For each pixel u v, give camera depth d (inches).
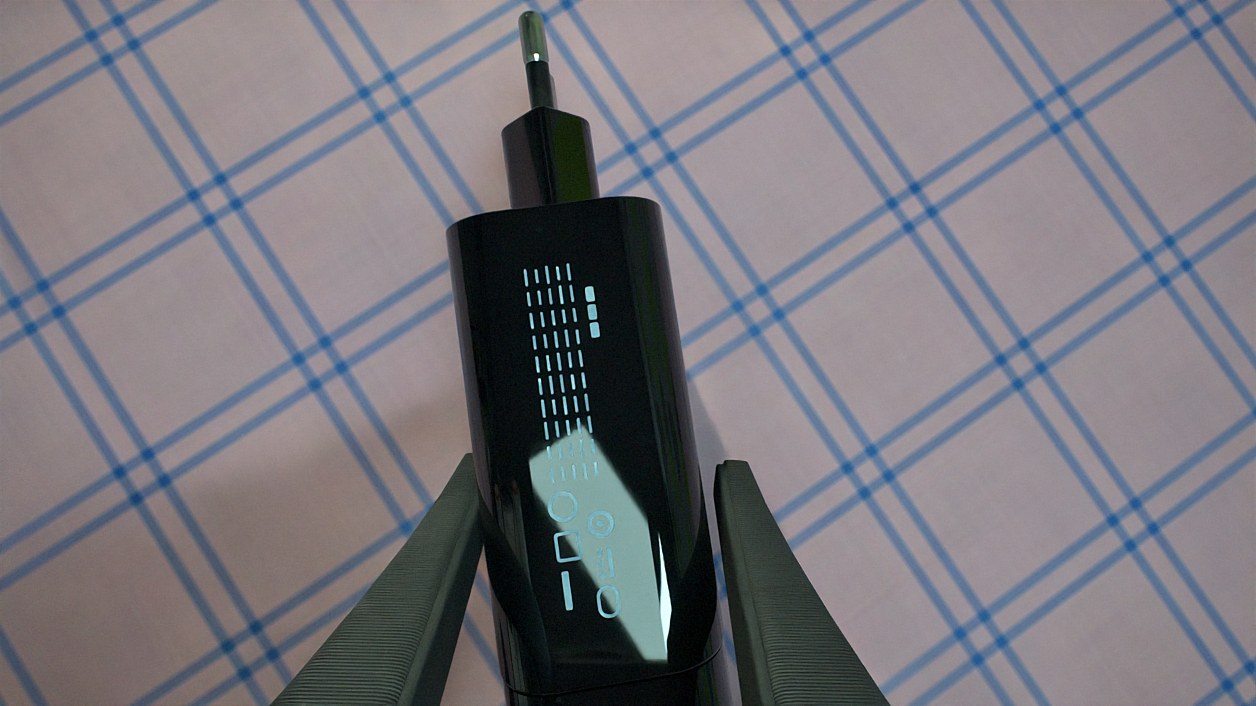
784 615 2.77
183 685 5.06
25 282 5.25
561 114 3.74
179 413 5.22
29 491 5.12
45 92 5.38
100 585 5.09
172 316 5.28
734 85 5.64
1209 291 5.68
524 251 3.12
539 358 3.08
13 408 5.17
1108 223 5.69
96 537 5.12
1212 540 5.50
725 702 3.13
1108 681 5.37
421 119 5.50
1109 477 5.51
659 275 3.25
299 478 5.22
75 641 5.05
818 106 5.66
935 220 5.62
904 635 5.33
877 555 5.37
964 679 5.32
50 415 5.18
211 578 5.13
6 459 5.14
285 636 5.12
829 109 5.66
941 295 5.57
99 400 5.20
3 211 5.29
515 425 3.05
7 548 5.08
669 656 3.00
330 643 2.56
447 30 5.57
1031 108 5.74
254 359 5.28
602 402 3.08
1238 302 5.68
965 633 5.35
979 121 5.71
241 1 5.52
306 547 5.18
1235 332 5.66
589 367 3.09
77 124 5.37
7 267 5.26
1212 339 5.64
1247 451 5.58
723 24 5.68
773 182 5.59
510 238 3.12
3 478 5.12
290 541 5.18
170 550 5.13
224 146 5.41
